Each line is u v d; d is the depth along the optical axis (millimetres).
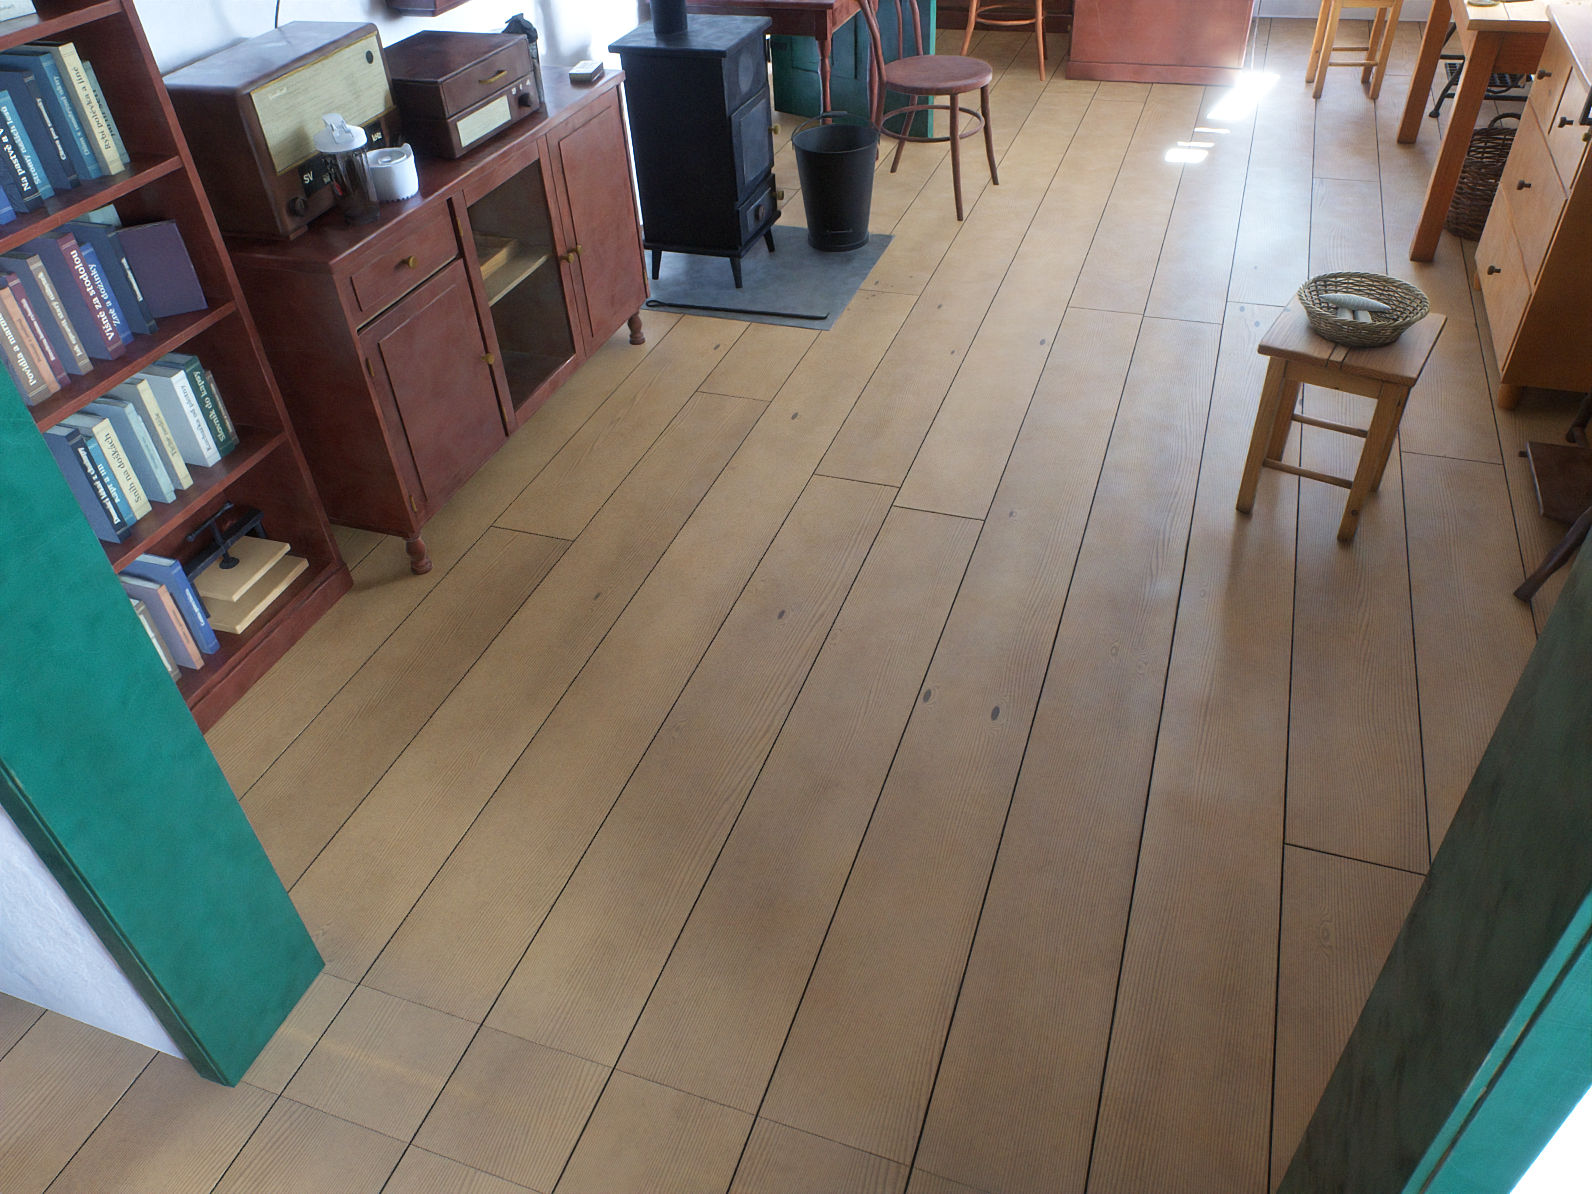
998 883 2012
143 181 2044
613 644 2550
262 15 2562
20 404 1268
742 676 2449
